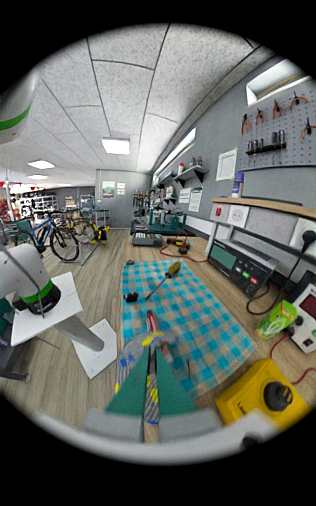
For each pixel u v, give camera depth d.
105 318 0.755
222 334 0.146
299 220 0.118
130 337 0.133
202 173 0.829
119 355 0.092
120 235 3.221
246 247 0.363
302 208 0.103
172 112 0.641
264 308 0.194
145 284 0.279
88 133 0.861
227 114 0.361
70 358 0.301
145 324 0.165
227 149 0.509
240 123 0.318
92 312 0.765
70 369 0.230
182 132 1.017
